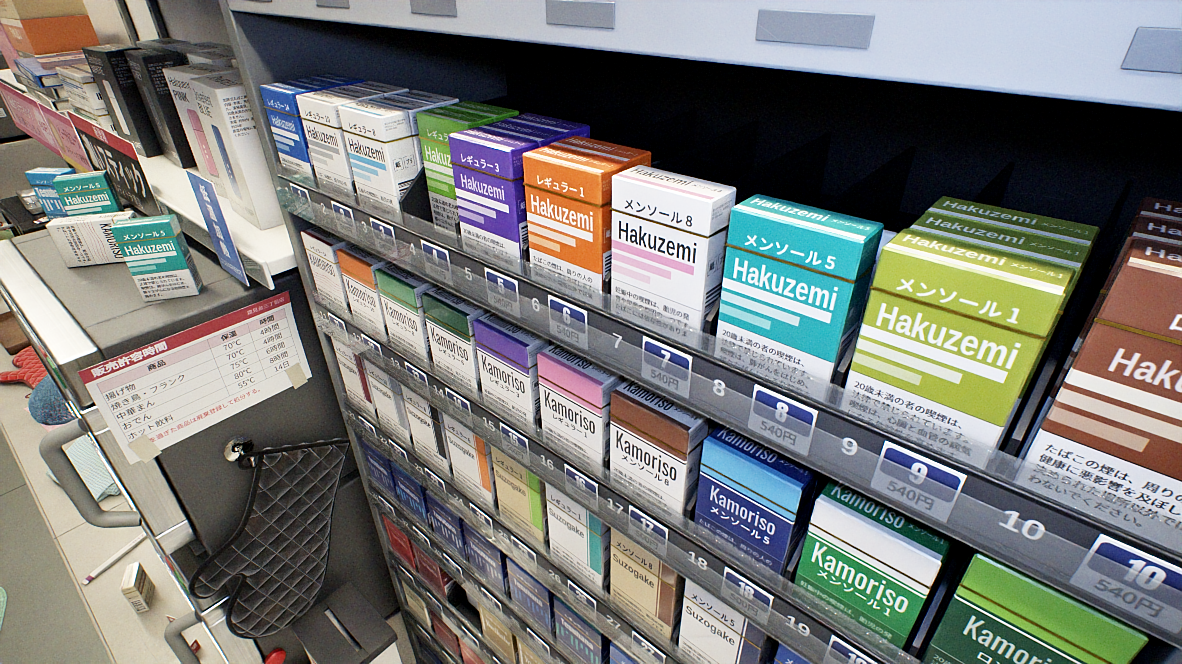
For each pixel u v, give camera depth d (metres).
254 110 0.534
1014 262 0.210
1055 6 0.163
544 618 0.581
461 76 0.668
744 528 0.338
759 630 0.367
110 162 0.868
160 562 1.203
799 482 0.303
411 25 0.344
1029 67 0.172
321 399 0.818
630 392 0.367
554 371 0.398
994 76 0.178
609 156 0.324
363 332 0.577
